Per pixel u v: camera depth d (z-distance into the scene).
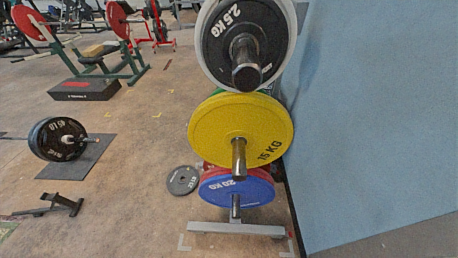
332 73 0.709
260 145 0.595
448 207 0.320
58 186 1.399
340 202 0.641
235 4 0.280
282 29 0.302
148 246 1.063
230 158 0.671
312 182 0.870
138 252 1.041
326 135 0.746
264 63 0.353
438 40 0.341
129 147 1.695
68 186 1.396
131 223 1.167
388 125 0.448
